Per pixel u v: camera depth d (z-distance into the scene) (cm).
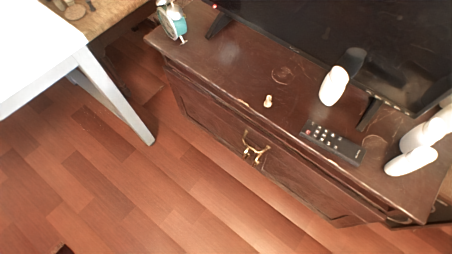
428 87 51.6
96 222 111.9
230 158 125.8
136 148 127.8
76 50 66.6
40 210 114.1
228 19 79.3
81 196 116.9
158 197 117.0
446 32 42.5
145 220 112.4
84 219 112.4
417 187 57.3
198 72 71.6
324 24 56.2
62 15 102.1
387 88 58.0
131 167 123.4
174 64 90.0
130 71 149.7
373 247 108.0
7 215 113.1
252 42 76.8
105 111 137.4
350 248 107.8
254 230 110.9
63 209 114.3
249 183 120.3
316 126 62.0
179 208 114.9
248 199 116.9
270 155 87.9
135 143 129.0
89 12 103.1
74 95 141.9
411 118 65.4
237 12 71.4
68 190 118.1
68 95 141.9
